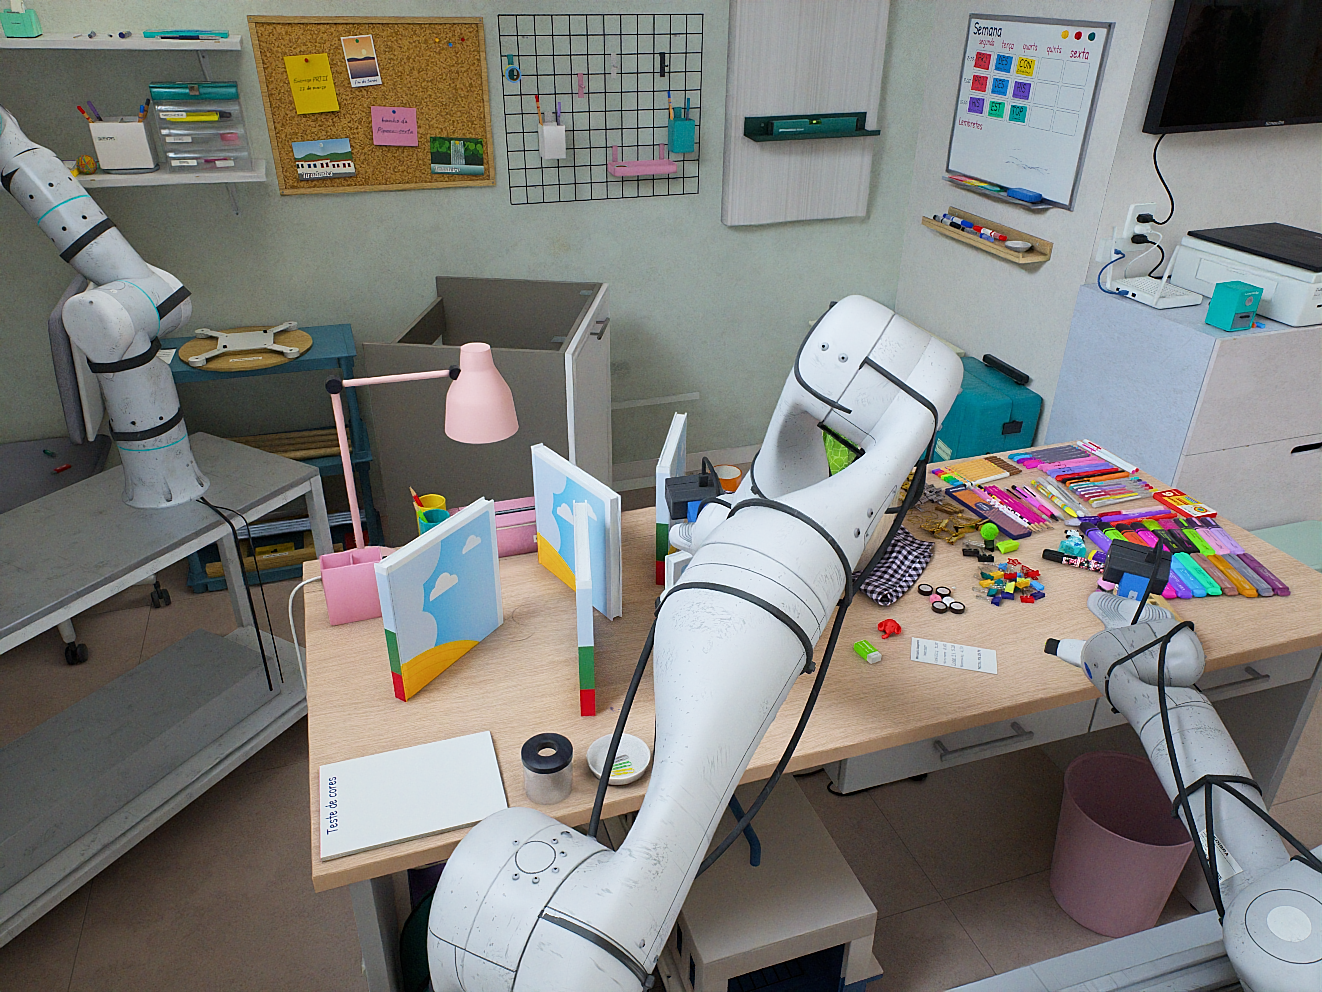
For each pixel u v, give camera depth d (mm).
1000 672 1403
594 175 2998
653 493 3449
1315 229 2836
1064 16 2601
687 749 508
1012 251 2763
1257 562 1646
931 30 3134
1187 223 2679
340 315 2948
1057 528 1764
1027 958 1852
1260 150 2644
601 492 1413
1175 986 800
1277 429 2464
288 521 3077
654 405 3435
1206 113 2444
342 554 1484
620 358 3309
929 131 3221
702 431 3549
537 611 1524
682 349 3369
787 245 3315
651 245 3160
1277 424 2455
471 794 1179
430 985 503
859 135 3046
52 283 2673
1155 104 2409
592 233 3079
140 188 2634
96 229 1814
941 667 1411
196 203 2691
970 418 2830
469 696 1346
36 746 1972
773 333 3455
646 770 1225
